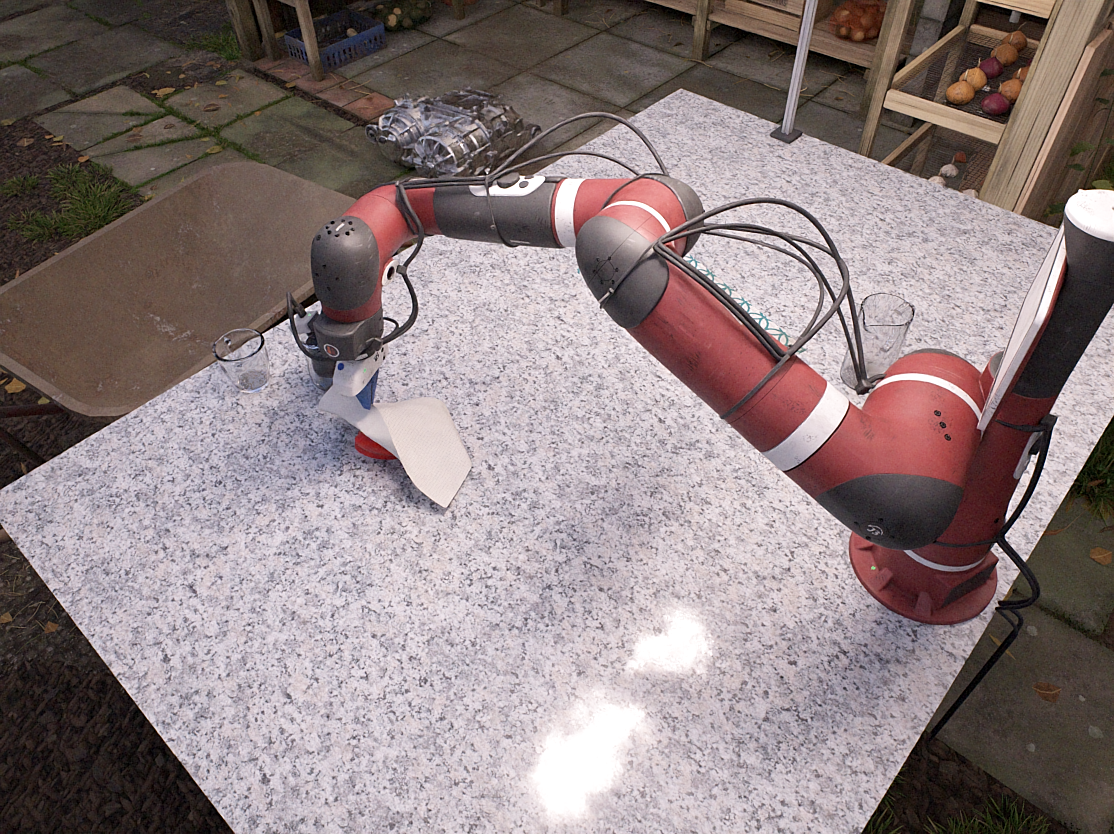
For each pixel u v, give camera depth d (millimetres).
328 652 1131
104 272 2049
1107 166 3134
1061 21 1697
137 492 1328
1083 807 1628
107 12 4545
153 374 2079
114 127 3627
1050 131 1833
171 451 1388
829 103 3662
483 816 982
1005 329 1563
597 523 1272
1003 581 1189
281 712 1074
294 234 2167
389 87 3838
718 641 1133
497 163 3261
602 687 1091
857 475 850
